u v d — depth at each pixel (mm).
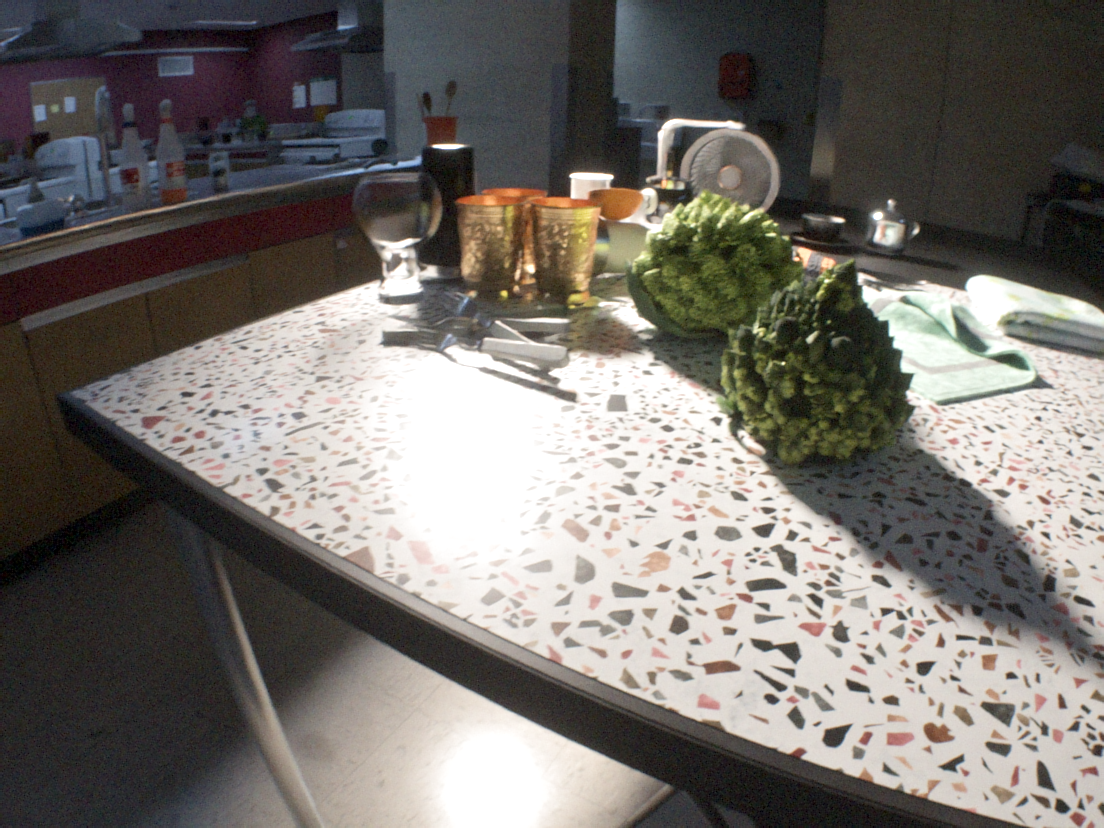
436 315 731
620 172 5028
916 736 236
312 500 390
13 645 1233
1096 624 285
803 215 1216
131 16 6597
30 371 1368
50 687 1149
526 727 1227
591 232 749
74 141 3209
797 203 1903
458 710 1258
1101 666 257
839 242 1242
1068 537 361
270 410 501
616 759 271
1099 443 487
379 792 1062
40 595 1407
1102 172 1601
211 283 1818
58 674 1188
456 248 834
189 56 8590
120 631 1346
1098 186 1664
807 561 350
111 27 3142
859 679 269
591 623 306
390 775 1099
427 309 751
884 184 2509
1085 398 584
